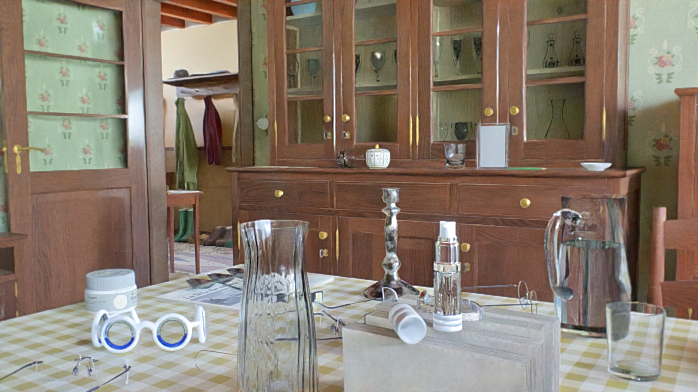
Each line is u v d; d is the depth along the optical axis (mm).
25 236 3071
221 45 6727
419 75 2632
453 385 510
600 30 2229
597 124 2256
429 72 2606
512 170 2191
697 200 2000
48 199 3495
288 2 2989
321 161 2941
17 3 3316
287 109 3039
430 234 2398
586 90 2270
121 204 3889
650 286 1279
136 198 3978
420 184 2407
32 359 808
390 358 545
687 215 2019
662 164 2388
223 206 6870
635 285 2396
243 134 3538
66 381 729
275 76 3059
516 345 521
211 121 6603
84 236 3685
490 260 2273
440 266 555
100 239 3774
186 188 7026
